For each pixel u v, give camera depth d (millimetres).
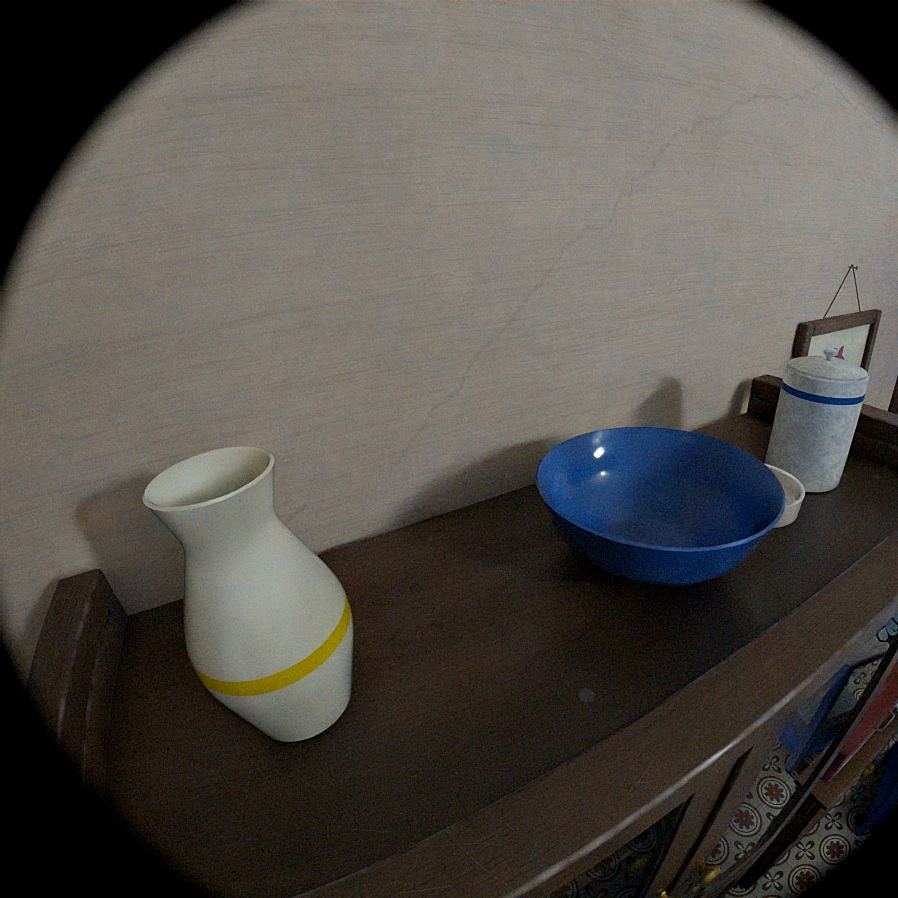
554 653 405
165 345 411
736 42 563
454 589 485
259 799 296
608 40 487
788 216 749
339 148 416
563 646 411
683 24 518
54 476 400
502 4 421
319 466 533
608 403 713
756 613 427
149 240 371
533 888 198
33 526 403
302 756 327
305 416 503
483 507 621
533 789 240
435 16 401
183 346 419
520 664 397
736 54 572
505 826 223
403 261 488
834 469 581
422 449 589
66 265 344
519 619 443
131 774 303
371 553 546
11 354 343
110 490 432
